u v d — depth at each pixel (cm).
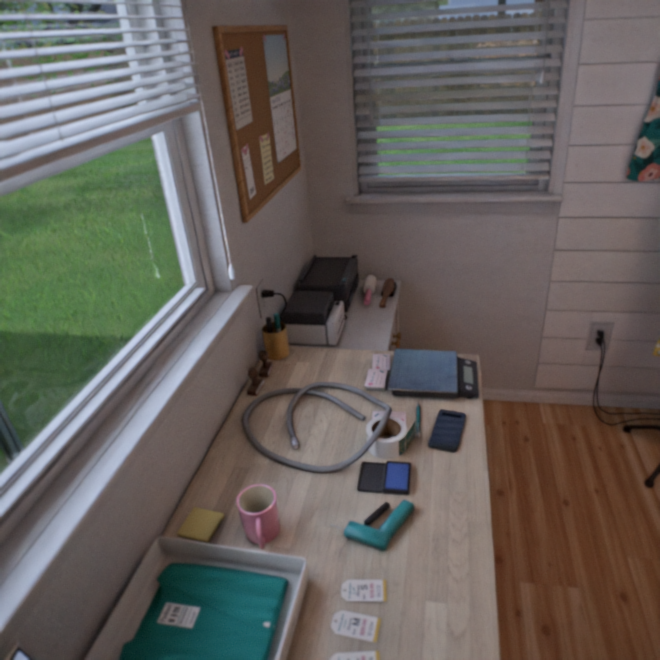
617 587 171.3
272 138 175.2
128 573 102.0
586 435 235.8
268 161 171.7
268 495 110.8
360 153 220.1
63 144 76.5
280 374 162.6
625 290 220.7
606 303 225.3
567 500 204.9
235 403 151.5
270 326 165.9
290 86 192.8
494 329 243.7
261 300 172.3
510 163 207.0
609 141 193.1
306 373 162.0
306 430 138.8
